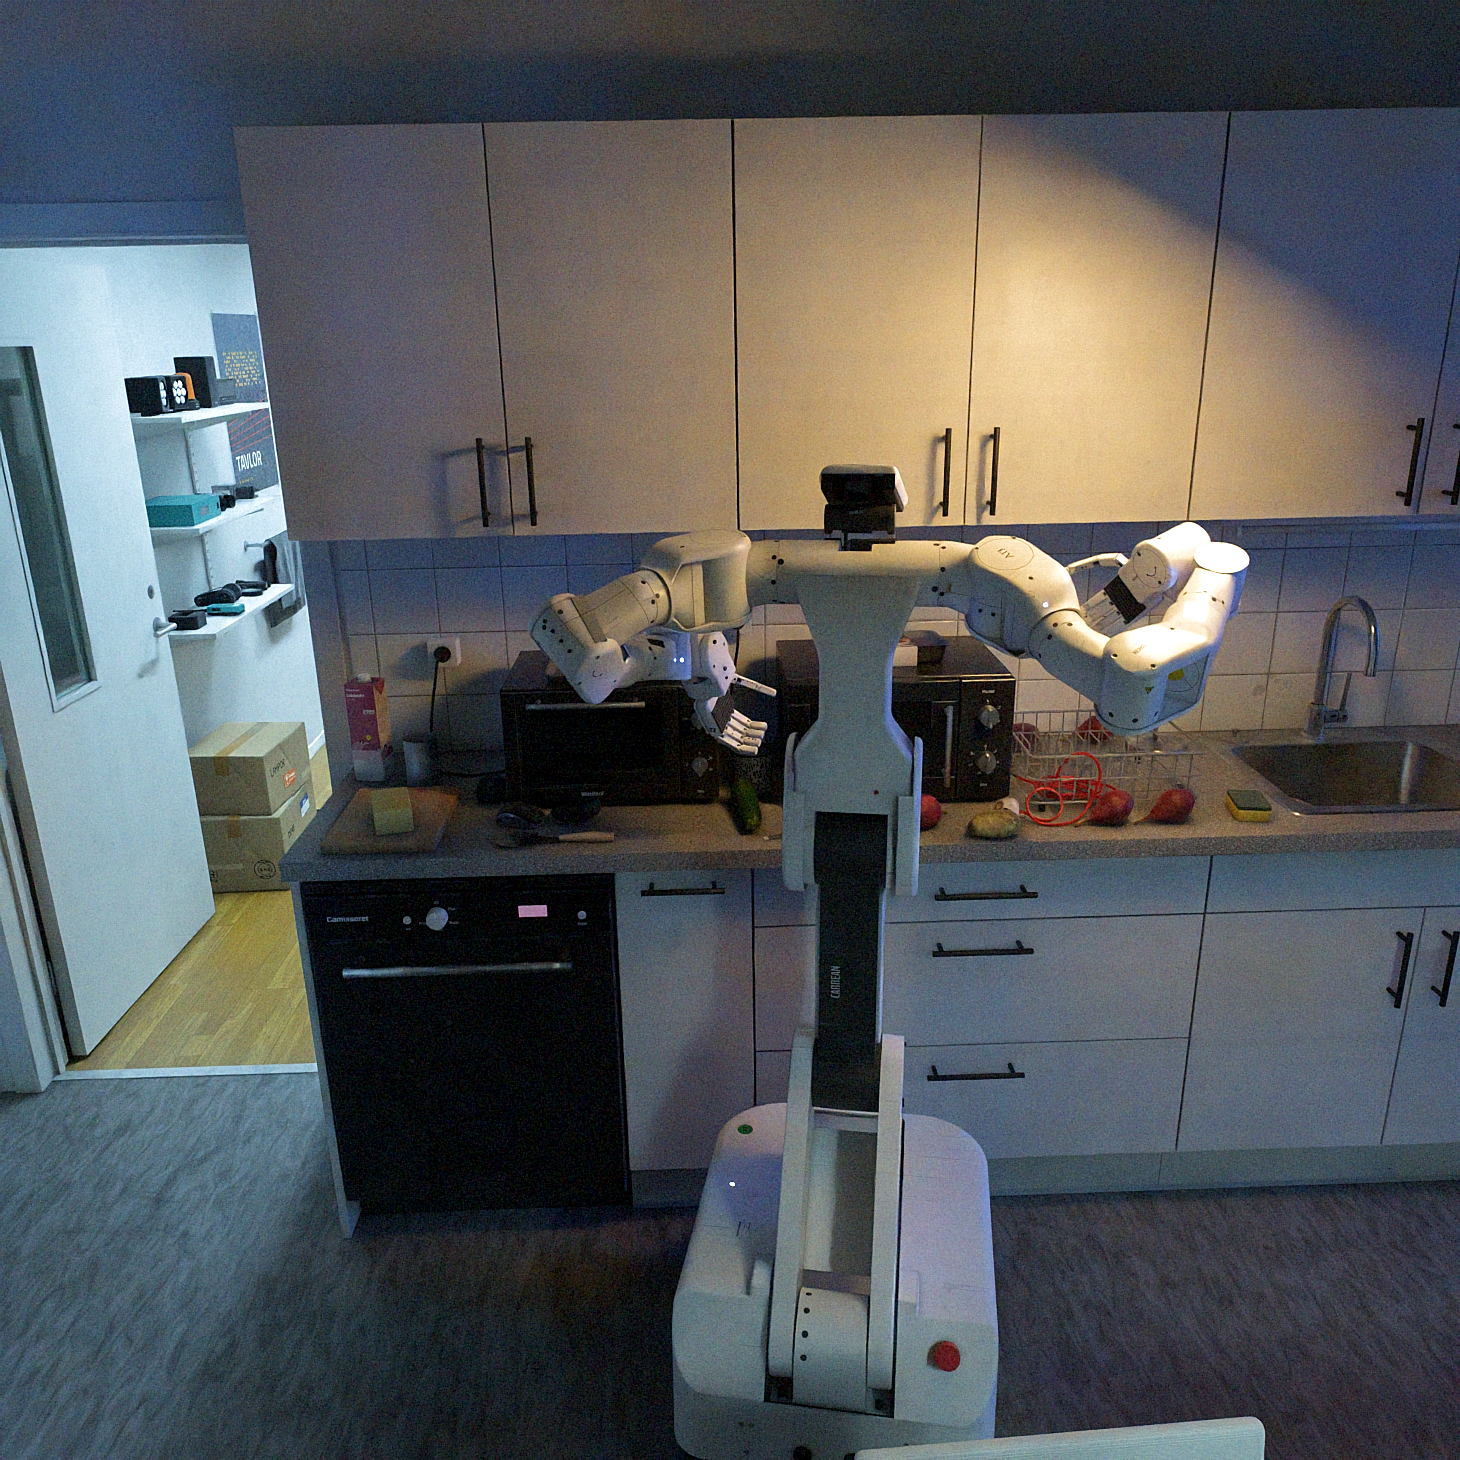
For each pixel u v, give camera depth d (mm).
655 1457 2056
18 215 2431
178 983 3605
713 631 1856
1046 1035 2456
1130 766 2648
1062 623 1683
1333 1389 2161
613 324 2228
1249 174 2176
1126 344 2265
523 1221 2609
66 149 2405
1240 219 2200
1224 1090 2512
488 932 2327
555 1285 2432
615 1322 2338
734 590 1840
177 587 4171
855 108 2422
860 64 2397
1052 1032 2454
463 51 2370
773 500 2340
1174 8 2381
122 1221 2633
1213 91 2430
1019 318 2244
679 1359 1902
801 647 2630
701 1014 2418
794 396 2278
